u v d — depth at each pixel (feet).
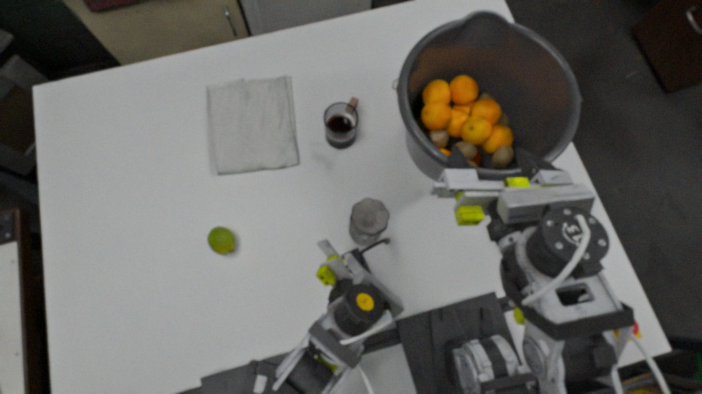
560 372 1.232
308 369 1.714
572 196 1.272
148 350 2.674
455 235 2.912
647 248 5.709
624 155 6.120
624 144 6.173
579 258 1.137
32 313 3.124
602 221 2.949
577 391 1.358
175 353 2.670
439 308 2.649
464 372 2.139
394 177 3.038
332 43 3.380
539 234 1.209
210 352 2.673
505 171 2.212
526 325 1.342
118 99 3.215
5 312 3.031
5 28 5.464
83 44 6.107
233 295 2.780
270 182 3.020
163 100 3.215
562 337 1.161
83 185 3.005
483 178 2.225
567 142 2.262
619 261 2.865
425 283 2.812
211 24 4.358
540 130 2.605
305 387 1.681
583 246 1.142
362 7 4.809
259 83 3.238
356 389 2.614
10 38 3.985
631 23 6.823
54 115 3.171
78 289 2.786
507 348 2.033
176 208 2.958
